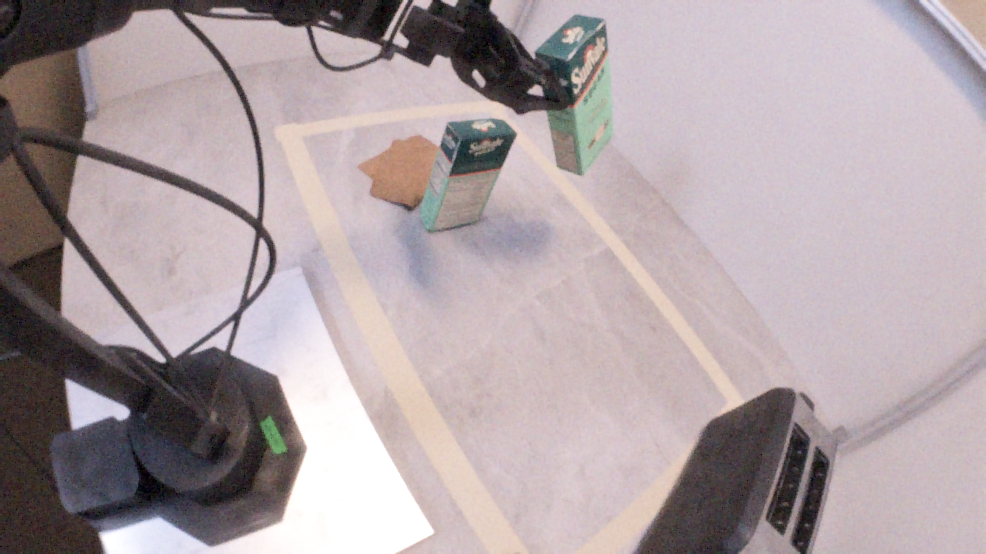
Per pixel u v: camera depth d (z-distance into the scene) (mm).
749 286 801
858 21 441
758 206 739
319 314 481
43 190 64
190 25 153
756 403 482
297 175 616
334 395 432
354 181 647
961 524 193
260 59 758
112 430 265
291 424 388
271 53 764
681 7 716
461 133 509
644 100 876
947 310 439
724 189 791
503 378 533
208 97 656
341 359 476
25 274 842
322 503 360
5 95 465
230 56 704
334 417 418
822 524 493
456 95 896
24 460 554
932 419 427
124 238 443
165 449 264
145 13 490
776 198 702
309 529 339
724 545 312
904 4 347
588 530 442
